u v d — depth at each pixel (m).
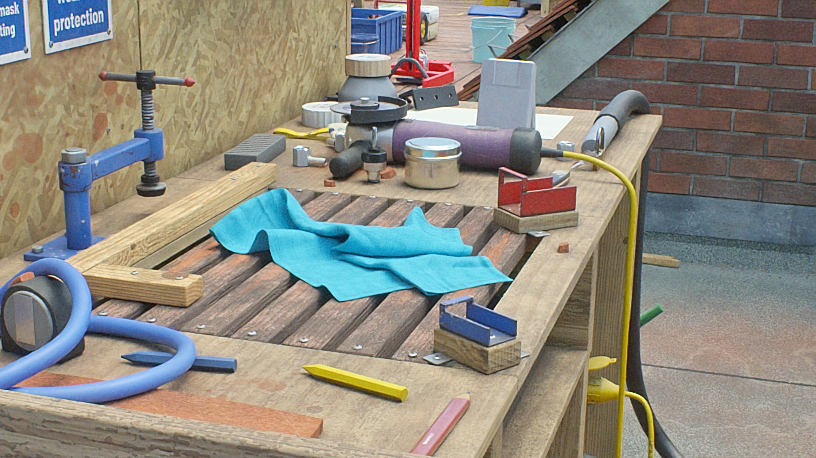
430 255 1.334
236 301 1.233
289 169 1.785
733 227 4.004
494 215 1.526
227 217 1.408
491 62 1.849
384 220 1.532
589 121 2.171
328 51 2.294
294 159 1.807
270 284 1.286
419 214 1.464
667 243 4.080
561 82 4.027
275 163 1.821
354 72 2.224
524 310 1.224
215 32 1.824
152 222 1.417
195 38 1.763
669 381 3.068
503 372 1.071
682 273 3.906
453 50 8.729
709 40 3.874
